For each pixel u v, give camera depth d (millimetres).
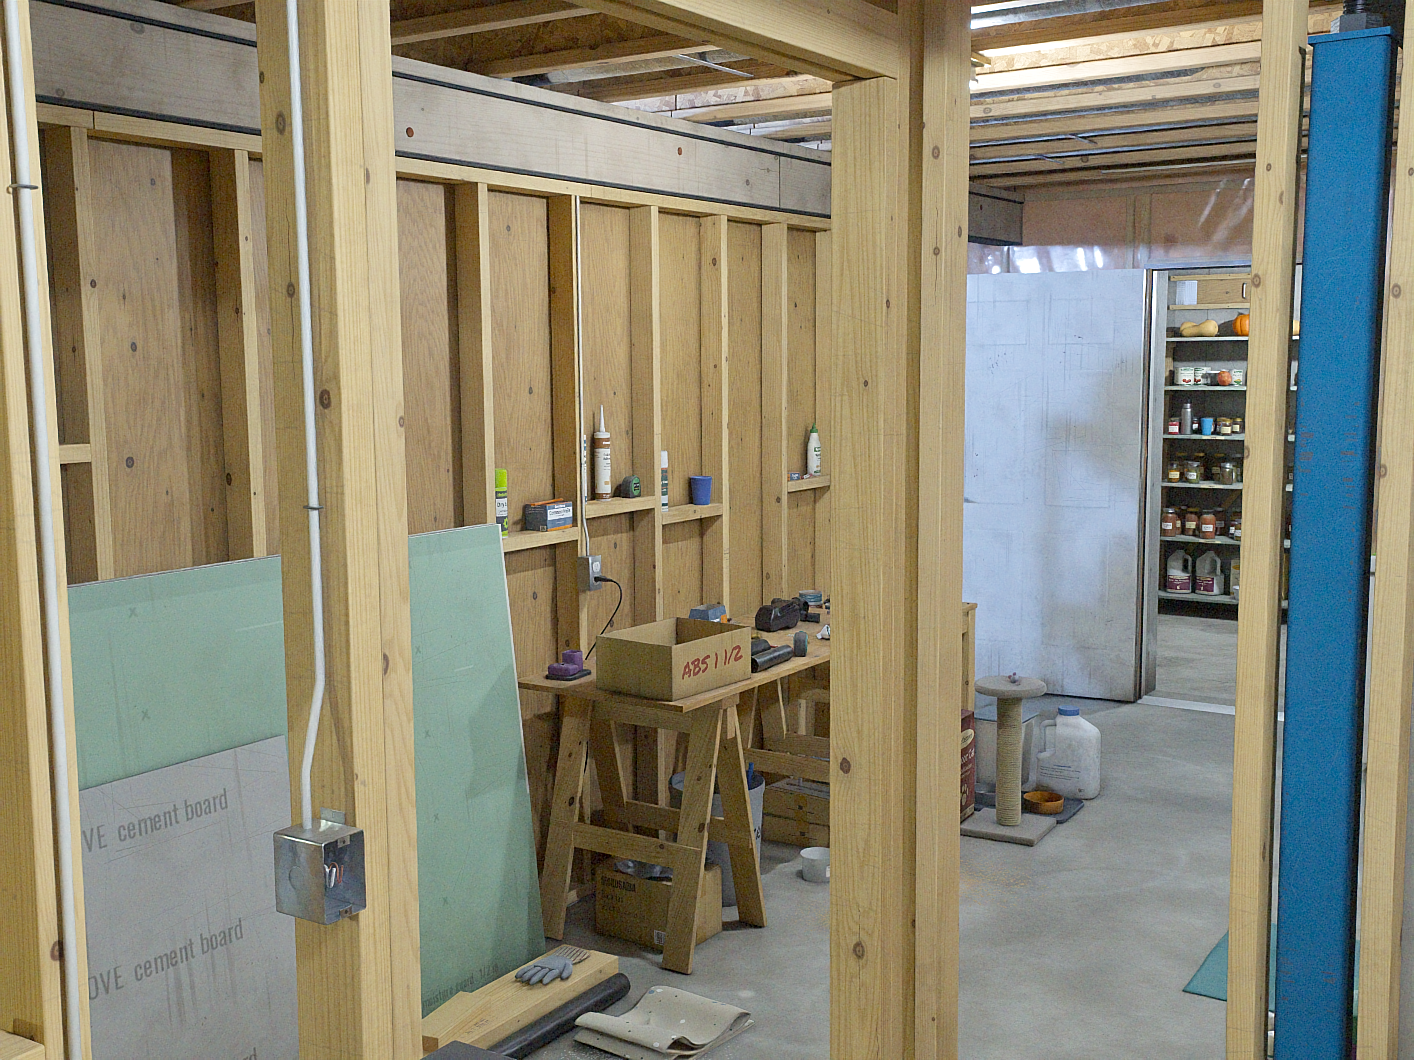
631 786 5013
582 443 4522
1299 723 2065
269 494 3666
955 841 2430
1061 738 5675
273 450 3669
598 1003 3849
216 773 3335
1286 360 2063
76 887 1139
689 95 4884
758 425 5554
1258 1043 2157
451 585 3996
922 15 2295
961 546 2381
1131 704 7173
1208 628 9096
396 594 1397
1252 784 2093
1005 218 7106
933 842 2373
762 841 5206
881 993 2320
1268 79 1988
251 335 3483
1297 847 2084
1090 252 7127
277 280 1355
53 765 1116
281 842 1352
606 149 4528
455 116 3980
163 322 3389
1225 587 9668
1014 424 7284
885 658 2264
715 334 5161
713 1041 3677
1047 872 4885
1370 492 2036
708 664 4109
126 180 3292
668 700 4000
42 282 1086
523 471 4453
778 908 4583
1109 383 7056
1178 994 3969
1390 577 1969
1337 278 1981
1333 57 1957
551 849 4394
